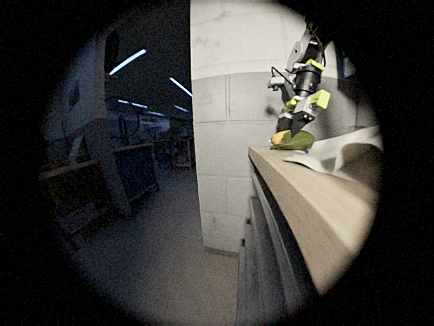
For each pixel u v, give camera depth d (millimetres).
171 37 1094
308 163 108
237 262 619
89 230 745
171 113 6540
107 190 917
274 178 117
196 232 913
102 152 731
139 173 1328
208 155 462
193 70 365
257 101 342
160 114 6217
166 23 837
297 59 168
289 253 78
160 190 1713
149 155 1481
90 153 831
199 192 540
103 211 826
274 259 139
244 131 389
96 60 496
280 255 86
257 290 162
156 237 832
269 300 82
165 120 7758
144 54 1339
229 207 517
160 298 382
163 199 1454
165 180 2126
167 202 1385
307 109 165
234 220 535
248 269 216
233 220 537
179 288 454
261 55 280
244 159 423
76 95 669
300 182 76
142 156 1370
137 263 573
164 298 386
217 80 355
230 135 409
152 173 1577
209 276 535
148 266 568
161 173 2550
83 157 675
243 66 313
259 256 151
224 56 316
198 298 403
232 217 532
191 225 998
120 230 845
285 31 220
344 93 224
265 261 140
